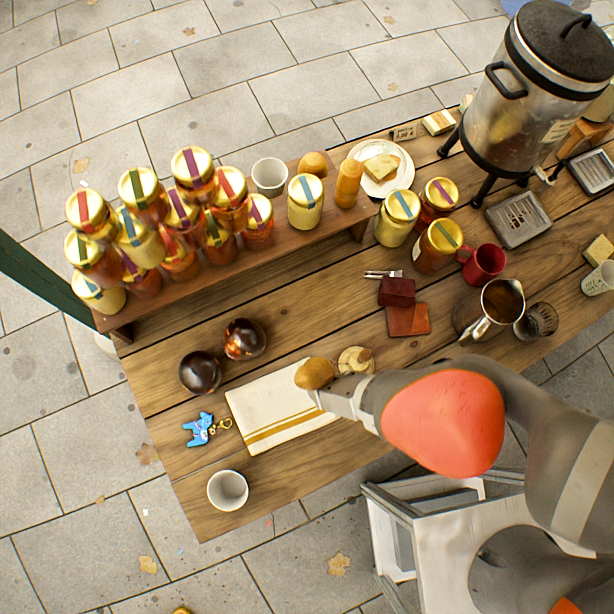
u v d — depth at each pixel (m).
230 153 2.144
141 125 2.142
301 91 2.326
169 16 2.438
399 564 1.409
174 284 0.908
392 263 1.146
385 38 2.550
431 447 0.497
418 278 1.140
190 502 0.889
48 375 1.670
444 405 0.497
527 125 0.926
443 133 1.314
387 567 1.452
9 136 2.034
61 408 1.633
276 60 2.387
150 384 0.968
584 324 1.151
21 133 2.049
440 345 1.085
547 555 0.765
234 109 2.237
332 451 0.968
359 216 1.015
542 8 0.818
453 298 1.132
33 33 2.304
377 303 1.104
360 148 1.246
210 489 0.824
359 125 2.289
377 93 2.385
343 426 0.991
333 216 1.007
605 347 2.021
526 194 1.249
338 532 1.611
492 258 1.140
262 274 1.094
